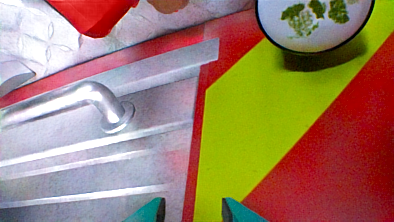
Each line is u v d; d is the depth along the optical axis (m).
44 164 0.346
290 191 0.190
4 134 0.415
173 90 0.317
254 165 0.213
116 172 0.290
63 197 0.300
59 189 0.308
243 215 0.139
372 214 0.161
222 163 0.224
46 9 0.361
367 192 0.170
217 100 0.267
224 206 0.163
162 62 0.338
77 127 0.346
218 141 0.239
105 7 0.275
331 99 0.220
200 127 0.257
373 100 0.205
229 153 0.227
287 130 0.219
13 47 0.410
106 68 0.387
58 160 0.339
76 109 0.372
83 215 0.273
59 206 0.293
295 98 0.235
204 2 0.339
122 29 0.377
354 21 0.190
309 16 0.190
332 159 0.192
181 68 0.318
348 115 0.206
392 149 0.178
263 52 0.284
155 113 0.305
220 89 0.275
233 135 0.236
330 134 0.203
